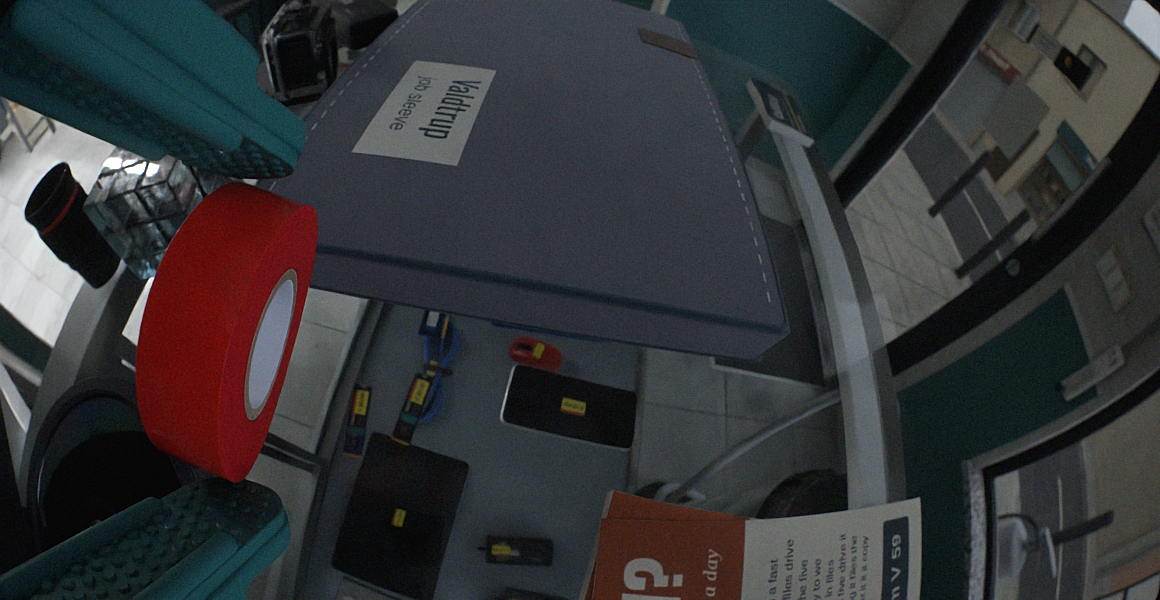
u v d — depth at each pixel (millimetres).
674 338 170
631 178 185
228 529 51
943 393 833
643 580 121
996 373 646
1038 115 491
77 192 90
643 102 226
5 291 593
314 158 153
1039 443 463
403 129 171
